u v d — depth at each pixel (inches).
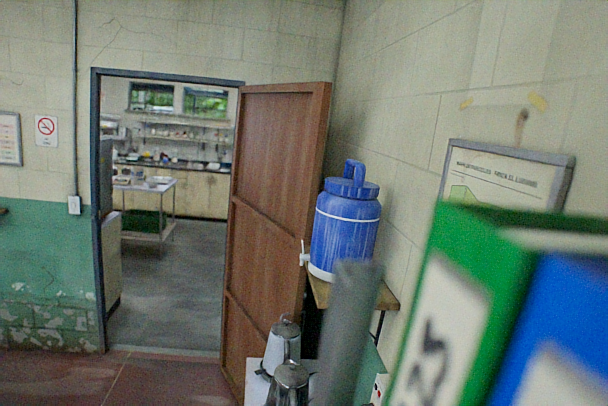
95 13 73.31
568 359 3.51
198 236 202.40
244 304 82.42
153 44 76.65
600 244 6.76
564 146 17.97
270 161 68.55
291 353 51.60
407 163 39.30
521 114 21.48
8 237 84.16
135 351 100.03
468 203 6.98
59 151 80.26
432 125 33.93
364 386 45.15
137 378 89.64
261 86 68.90
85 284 89.92
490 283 4.98
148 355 99.33
